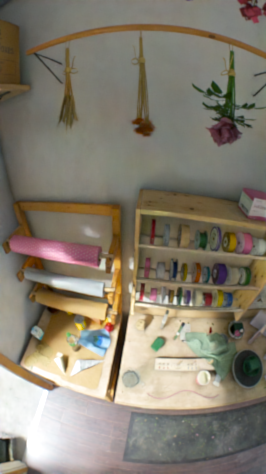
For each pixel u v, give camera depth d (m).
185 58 0.420
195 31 0.238
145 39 0.402
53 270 1.261
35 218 0.999
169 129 0.603
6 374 1.454
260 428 0.780
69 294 1.411
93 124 0.644
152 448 0.949
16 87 0.465
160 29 0.260
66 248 0.765
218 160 0.624
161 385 0.874
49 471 0.662
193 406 0.732
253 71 0.358
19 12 0.296
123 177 0.762
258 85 0.385
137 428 1.139
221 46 0.344
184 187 0.730
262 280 0.718
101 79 0.527
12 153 0.768
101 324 1.246
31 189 0.883
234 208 0.638
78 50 0.455
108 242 0.995
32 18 0.334
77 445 0.967
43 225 1.019
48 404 1.287
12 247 0.817
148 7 0.306
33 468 0.640
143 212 0.620
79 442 0.997
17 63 0.421
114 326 1.233
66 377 0.910
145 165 0.711
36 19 0.342
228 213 0.602
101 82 0.535
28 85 0.526
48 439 0.966
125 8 0.320
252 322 1.095
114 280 0.939
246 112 0.472
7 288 0.934
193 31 0.240
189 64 0.431
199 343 1.047
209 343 1.050
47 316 1.275
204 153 0.624
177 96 0.520
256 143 0.529
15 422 1.022
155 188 0.762
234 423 0.966
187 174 0.693
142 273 1.062
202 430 1.015
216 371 0.866
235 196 0.690
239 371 0.813
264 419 0.846
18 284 1.049
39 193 0.889
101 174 0.772
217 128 0.367
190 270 0.977
